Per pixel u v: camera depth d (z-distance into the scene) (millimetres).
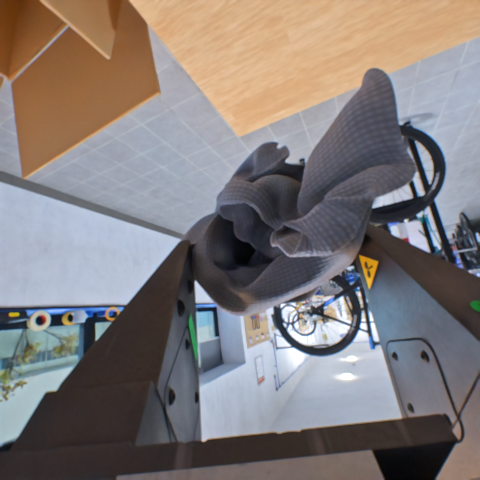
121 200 2427
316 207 72
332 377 6856
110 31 249
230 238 127
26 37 375
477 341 63
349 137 73
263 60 276
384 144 68
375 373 6720
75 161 1798
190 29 238
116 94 286
